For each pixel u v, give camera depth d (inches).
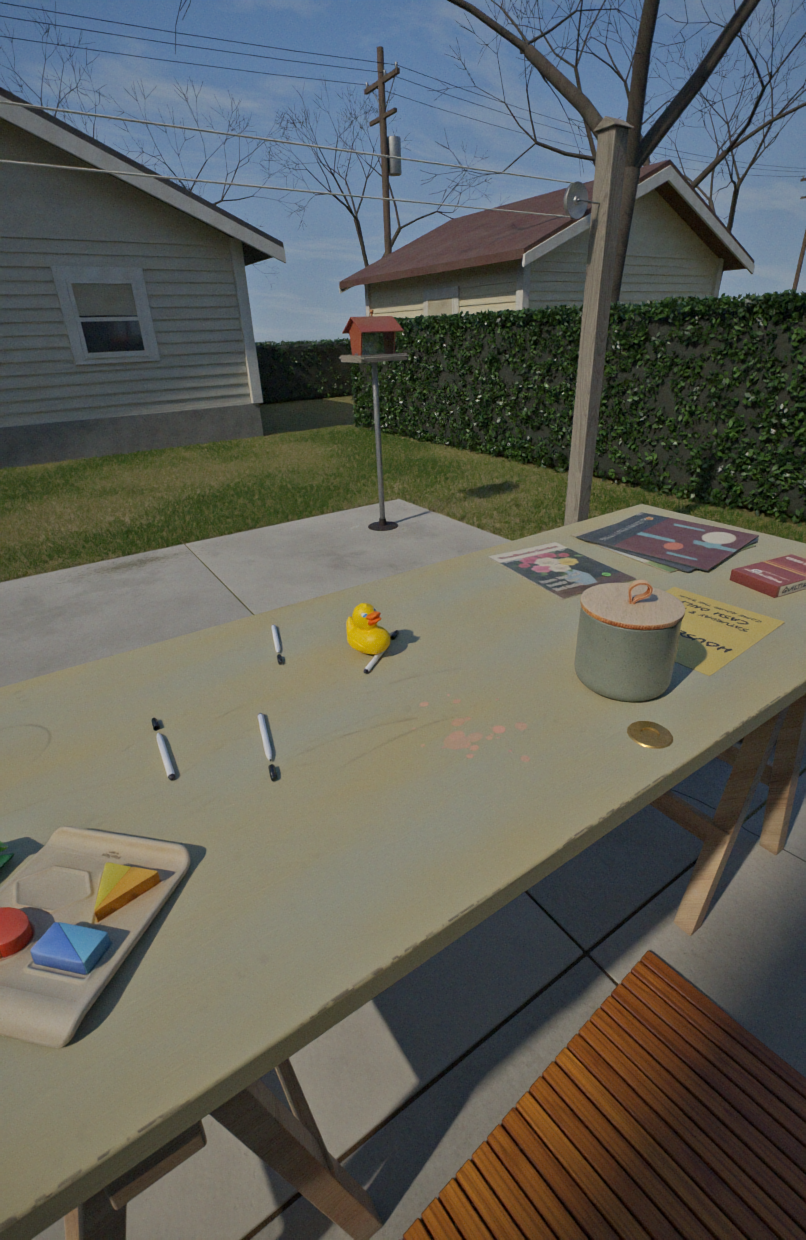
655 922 52.43
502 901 23.16
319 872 23.64
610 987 47.45
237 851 24.75
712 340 157.77
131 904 22.02
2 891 22.72
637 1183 36.15
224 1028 18.43
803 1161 36.70
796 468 148.49
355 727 32.25
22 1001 18.61
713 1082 40.66
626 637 31.46
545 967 49.08
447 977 48.60
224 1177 37.50
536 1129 38.63
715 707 32.81
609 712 32.72
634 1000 45.76
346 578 128.38
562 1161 37.10
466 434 254.60
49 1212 15.16
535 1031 44.67
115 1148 15.80
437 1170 37.48
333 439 290.60
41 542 156.85
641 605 33.01
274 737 31.69
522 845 24.54
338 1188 30.37
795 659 37.12
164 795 27.94
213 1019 18.68
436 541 148.80
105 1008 19.10
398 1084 41.81
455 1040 44.28
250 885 23.19
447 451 253.54
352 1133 39.34
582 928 52.15
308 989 19.44
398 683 36.13
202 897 22.77
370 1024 45.50
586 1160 37.42
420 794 27.43
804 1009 45.44
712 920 52.42
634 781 27.74
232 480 215.18
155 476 225.17
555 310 195.01
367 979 19.75
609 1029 43.94
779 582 45.54
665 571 50.74
